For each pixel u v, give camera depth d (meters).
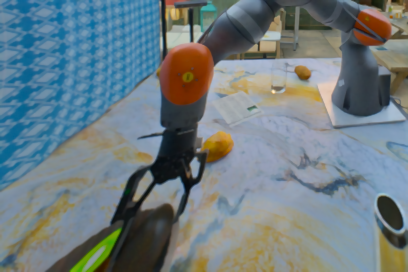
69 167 0.810
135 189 0.593
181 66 0.595
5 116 0.756
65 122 0.873
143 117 0.947
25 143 0.801
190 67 0.602
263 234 0.596
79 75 0.868
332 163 0.773
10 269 0.662
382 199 0.568
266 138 0.862
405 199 0.690
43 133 0.819
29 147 0.810
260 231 0.600
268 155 0.788
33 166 0.835
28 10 0.733
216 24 0.700
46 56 0.771
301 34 4.886
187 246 0.597
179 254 0.591
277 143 0.842
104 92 0.961
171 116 0.584
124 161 0.785
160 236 0.566
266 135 0.876
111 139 0.867
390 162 0.795
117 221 0.632
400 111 1.083
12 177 0.813
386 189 0.706
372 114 1.015
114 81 1.015
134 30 1.106
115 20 0.980
